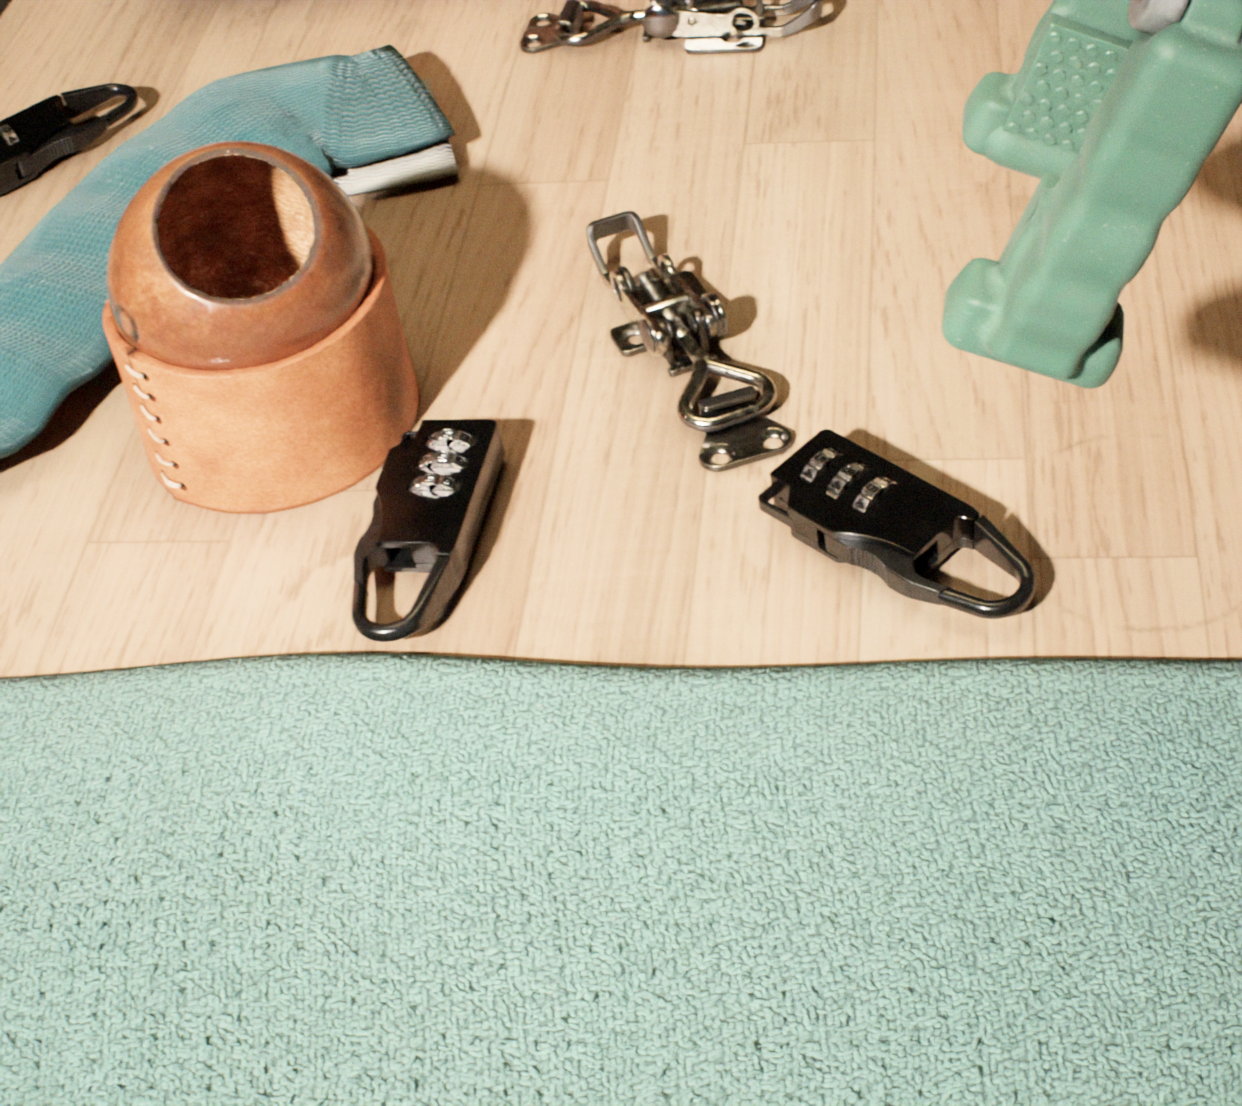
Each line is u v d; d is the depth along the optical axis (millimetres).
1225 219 598
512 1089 411
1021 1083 398
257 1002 434
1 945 452
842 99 667
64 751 491
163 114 714
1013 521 517
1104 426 538
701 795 460
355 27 741
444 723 484
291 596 528
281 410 531
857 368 567
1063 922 424
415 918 445
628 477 546
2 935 454
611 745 473
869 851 444
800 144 650
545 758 473
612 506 538
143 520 557
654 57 699
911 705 471
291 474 545
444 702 489
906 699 472
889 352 570
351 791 473
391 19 742
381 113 663
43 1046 431
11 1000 440
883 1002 416
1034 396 550
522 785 468
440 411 575
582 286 609
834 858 444
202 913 453
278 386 525
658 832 455
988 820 446
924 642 491
